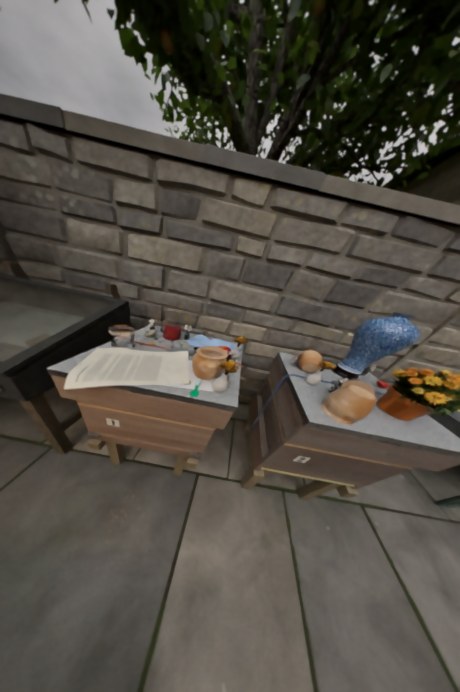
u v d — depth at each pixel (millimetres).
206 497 798
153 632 482
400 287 846
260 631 516
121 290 988
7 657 416
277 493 876
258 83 1066
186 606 529
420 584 678
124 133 621
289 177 643
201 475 884
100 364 467
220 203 713
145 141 628
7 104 607
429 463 490
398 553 753
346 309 936
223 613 531
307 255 806
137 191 721
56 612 479
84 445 898
